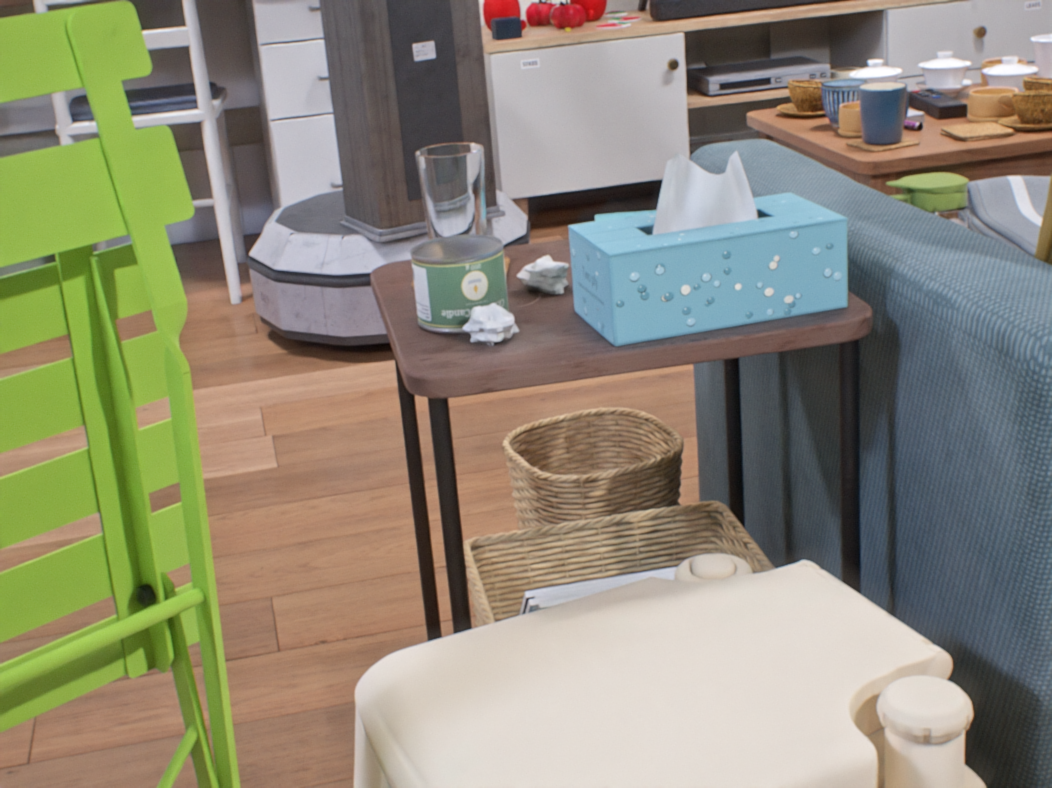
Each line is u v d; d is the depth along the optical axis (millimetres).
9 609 912
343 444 2664
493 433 2654
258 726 1819
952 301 1272
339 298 3030
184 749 988
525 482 1880
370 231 3023
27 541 2383
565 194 4366
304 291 3069
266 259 3147
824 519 1616
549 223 4057
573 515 1846
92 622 2107
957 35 4039
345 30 2900
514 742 1017
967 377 1245
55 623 2113
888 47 4007
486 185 3072
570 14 3889
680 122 3946
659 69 3888
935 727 983
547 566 1681
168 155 877
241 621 2074
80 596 944
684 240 1290
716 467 1968
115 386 913
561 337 1333
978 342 1220
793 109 2914
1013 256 1329
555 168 3911
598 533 1685
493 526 2294
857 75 2890
